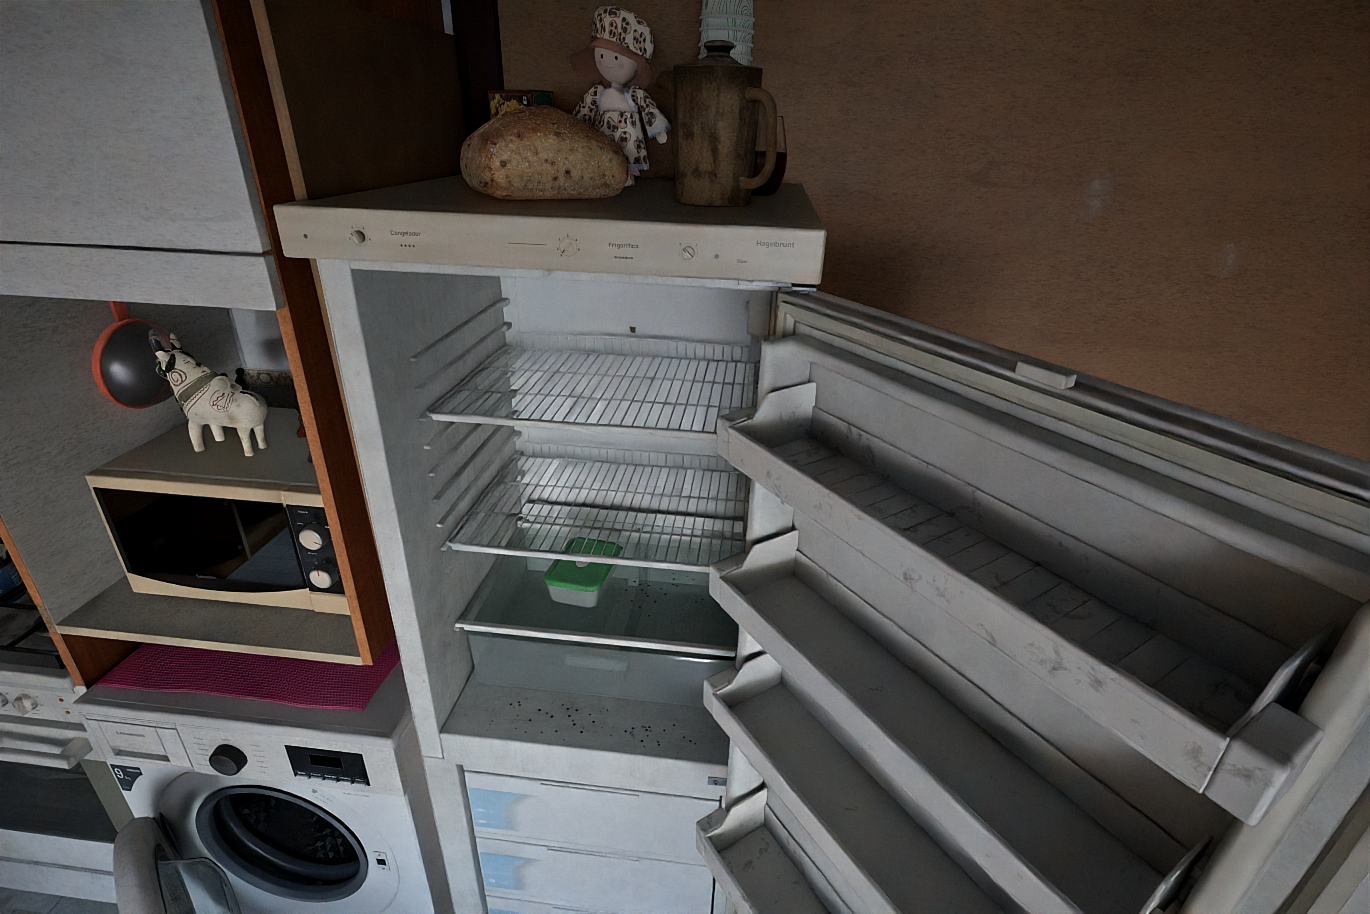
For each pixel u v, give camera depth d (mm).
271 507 1120
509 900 1385
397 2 1063
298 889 1424
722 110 789
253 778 1238
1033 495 515
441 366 1073
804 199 956
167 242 825
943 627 621
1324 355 1301
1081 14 1111
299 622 1204
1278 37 1095
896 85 1183
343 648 1149
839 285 1344
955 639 612
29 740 1343
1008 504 532
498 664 1312
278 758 1204
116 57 738
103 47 735
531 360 1353
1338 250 1220
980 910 630
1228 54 1112
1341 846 393
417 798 1265
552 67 1230
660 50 1200
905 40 1153
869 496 612
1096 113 1169
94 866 1526
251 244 814
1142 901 472
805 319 682
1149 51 1122
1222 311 1287
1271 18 1086
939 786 511
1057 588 496
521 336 1332
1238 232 1225
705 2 941
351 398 891
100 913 1676
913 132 1212
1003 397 519
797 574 794
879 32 1152
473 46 1208
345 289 825
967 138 1207
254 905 1446
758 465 631
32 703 1296
